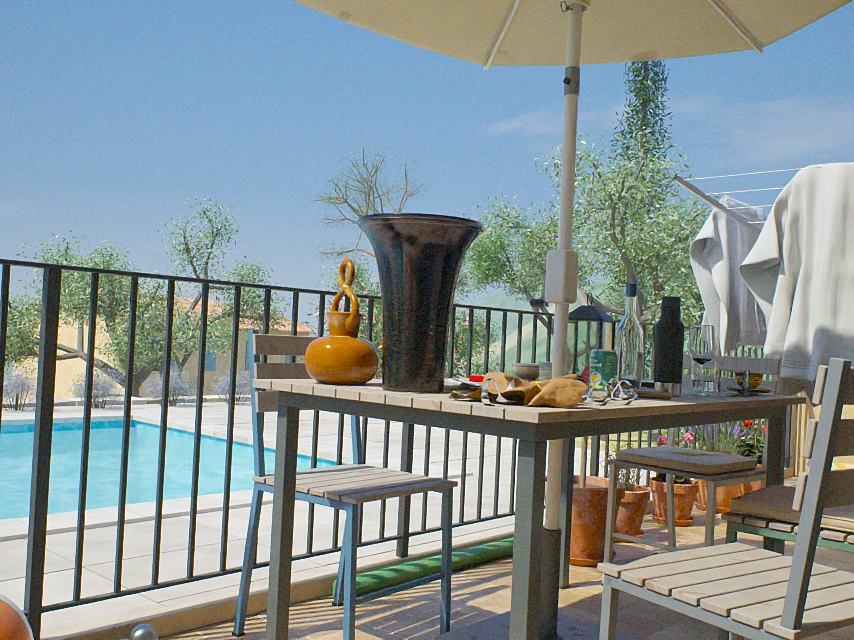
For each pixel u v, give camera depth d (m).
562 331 2.250
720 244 4.115
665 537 3.826
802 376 3.380
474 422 1.623
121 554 2.225
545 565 2.234
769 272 3.538
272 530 2.031
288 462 2.021
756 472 2.896
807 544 1.218
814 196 3.428
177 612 2.329
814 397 1.216
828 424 1.201
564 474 2.951
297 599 2.644
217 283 2.410
